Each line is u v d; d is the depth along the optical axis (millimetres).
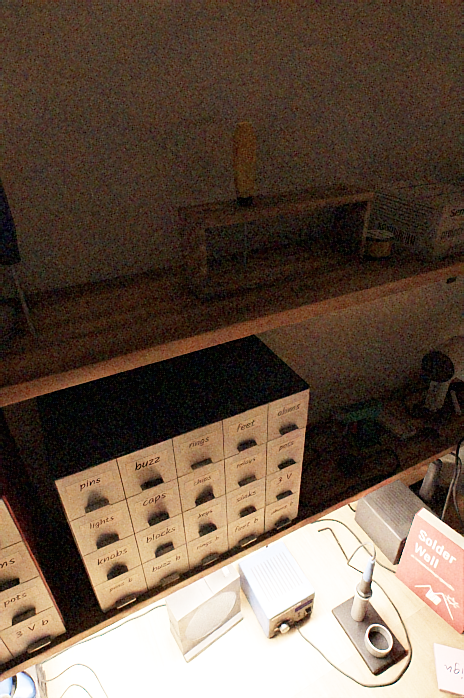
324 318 785
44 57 422
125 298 507
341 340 838
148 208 539
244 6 481
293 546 1051
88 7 419
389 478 801
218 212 468
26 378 376
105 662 853
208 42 481
